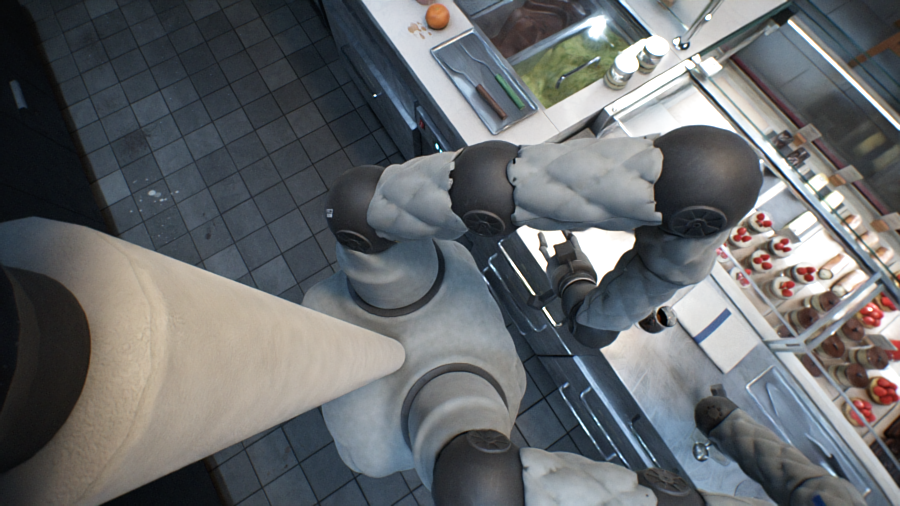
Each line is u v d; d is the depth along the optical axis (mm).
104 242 72
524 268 1156
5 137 1448
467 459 441
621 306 527
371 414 636
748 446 593
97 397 64
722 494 421
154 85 2072
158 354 68
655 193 354
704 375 945
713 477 883
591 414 1190
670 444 901
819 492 463
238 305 107
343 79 2098
